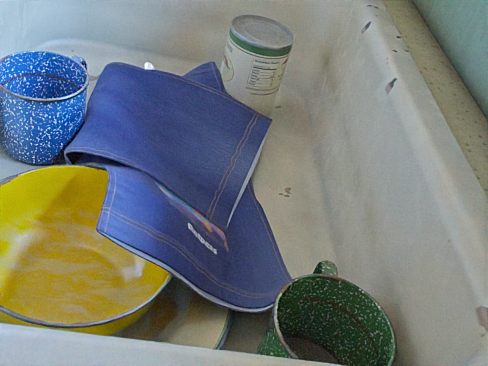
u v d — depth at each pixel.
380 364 0.380
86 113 0.572
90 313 0.412
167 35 0.726
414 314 0.379
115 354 0.228
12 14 0.599
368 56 0.563
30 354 0.220
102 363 0.224
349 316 0.416
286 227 0.550
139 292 0.427
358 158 0.530
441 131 0.436
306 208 0.579
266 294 0.449
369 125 0.522
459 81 0.550
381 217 0.457
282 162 0.632
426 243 0.384
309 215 0.571
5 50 0.590
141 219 0.389
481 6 0.538
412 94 0.475
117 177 0.402
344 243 0.515
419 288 0.380
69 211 0.461
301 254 0.526
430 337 0.355
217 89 0.639
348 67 0.612
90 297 0.422
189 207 0.489
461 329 0.325
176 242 0.402
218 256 0.453
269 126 0.634
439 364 0.333
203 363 0.234
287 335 0.446
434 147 0.417
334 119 0.618
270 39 0.617
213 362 0.236
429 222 0.386
